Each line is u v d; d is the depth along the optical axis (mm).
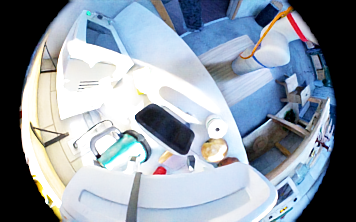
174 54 269
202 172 79
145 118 196
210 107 289
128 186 54
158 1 281
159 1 283
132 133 362
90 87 216
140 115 195
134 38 275
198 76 273
